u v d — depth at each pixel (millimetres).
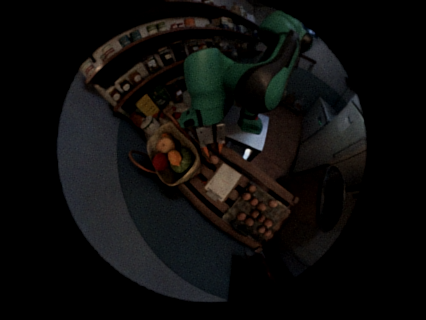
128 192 149
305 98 1097
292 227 504
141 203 161
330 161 292
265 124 593
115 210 74
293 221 574
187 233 182
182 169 374
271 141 1325
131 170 230
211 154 501
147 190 232
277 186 349
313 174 371
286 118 1477
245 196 323
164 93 628
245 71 89
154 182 313
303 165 746
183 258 83
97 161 96
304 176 478
